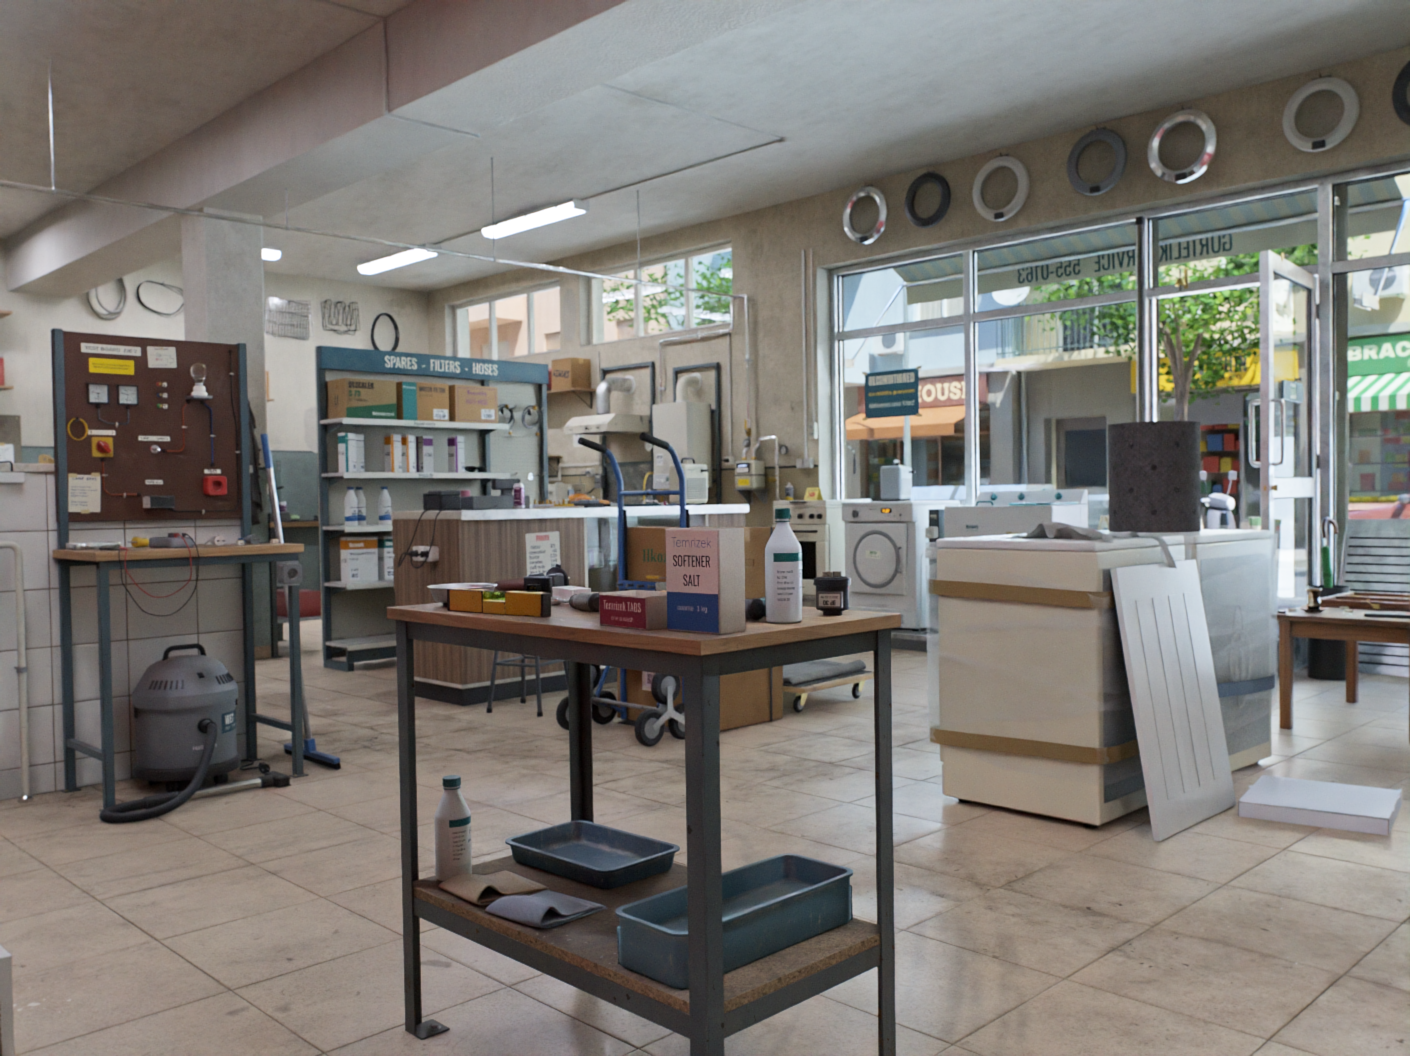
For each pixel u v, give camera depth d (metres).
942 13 5.725
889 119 7.328
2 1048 1.734
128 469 4.324
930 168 8.378
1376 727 4.944
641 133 7.530
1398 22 5.925
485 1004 2.360
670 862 2.286
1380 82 6.346
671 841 3.460
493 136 7.543
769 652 1.753
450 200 9.127
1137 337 7.507
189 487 4.477
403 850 2.233
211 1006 2.370
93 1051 2.183
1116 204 7.412
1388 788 3.948
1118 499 4.338
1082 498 7.311
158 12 5.570
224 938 2.742
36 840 3.576
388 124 5.852
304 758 4.638
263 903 2.979
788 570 1.820
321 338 12.208
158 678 4.136
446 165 8.176
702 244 10.011
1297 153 6.652
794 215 9.281
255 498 7.462
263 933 2.770
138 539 4.242
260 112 6.648
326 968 2.555
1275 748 4.573
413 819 2.254
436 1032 2.229
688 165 8.271
